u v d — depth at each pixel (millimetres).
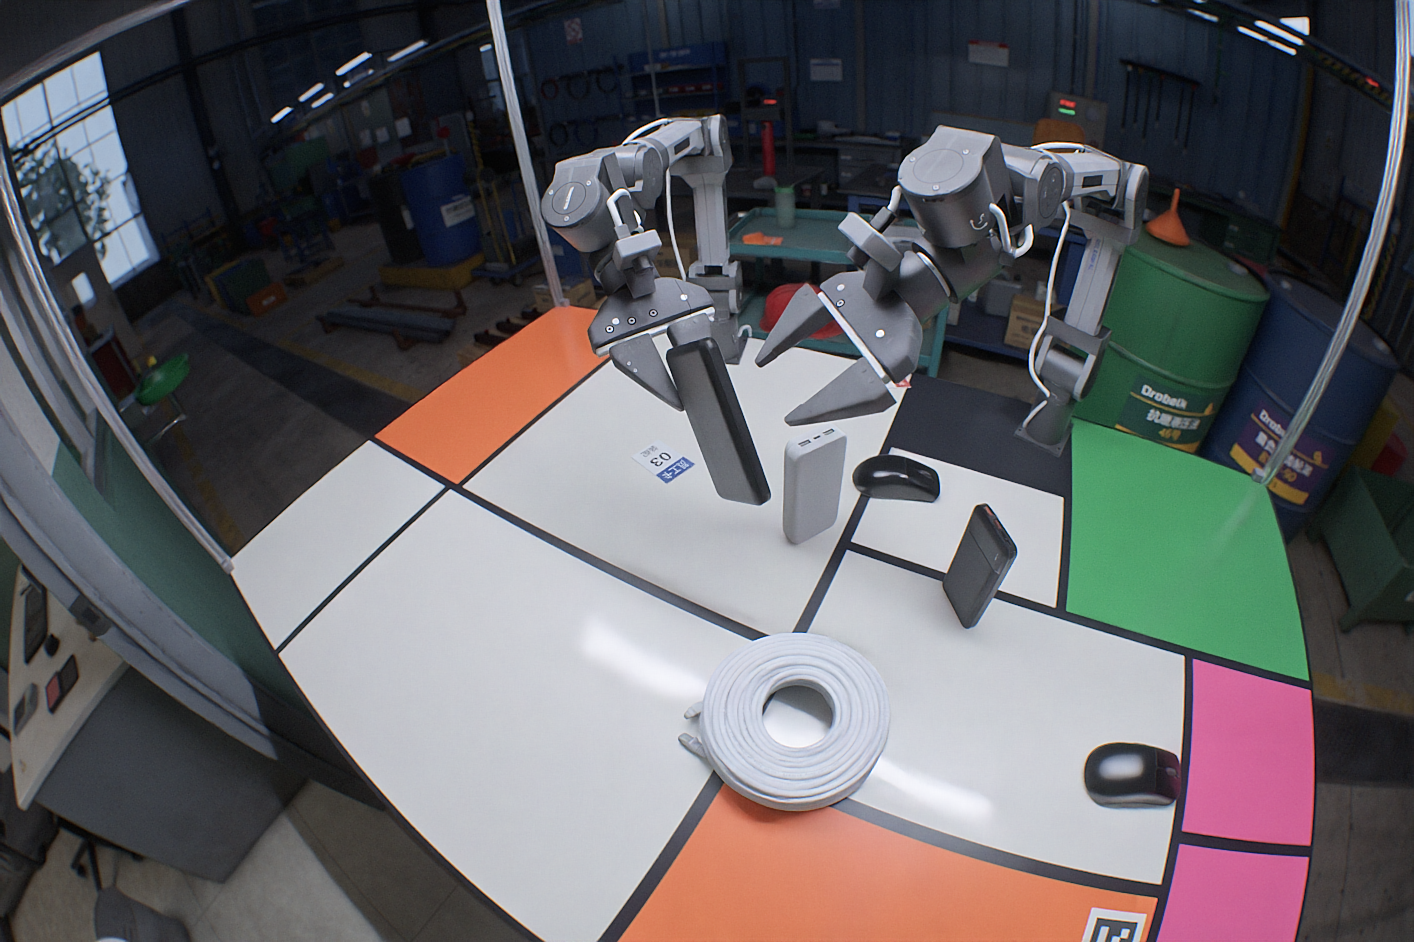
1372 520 817
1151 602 463
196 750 770
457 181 3641
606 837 375
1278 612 386
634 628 548
